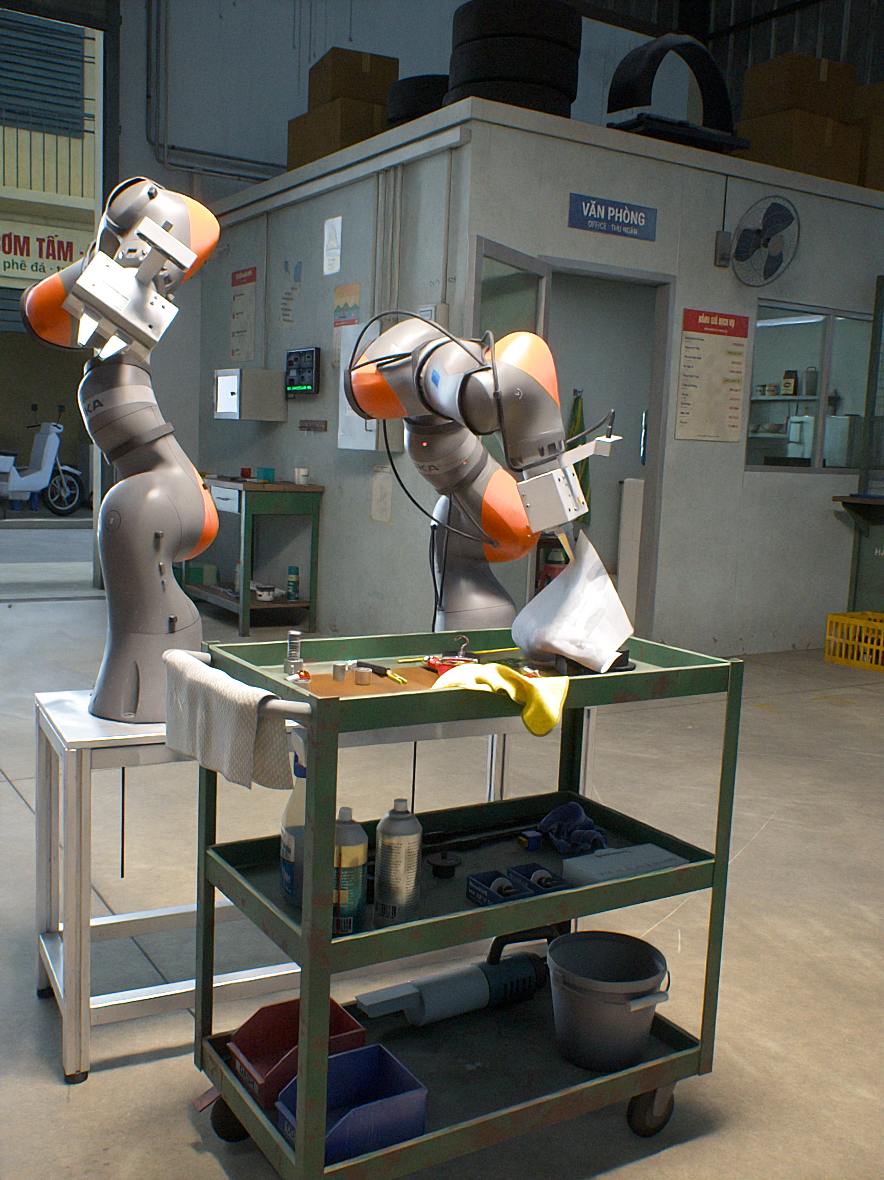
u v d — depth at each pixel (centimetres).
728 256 610.6
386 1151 161.0
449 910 173.3
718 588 649.7
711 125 671.3
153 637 209.5
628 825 207.6
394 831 161.5
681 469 623.1
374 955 155.3
